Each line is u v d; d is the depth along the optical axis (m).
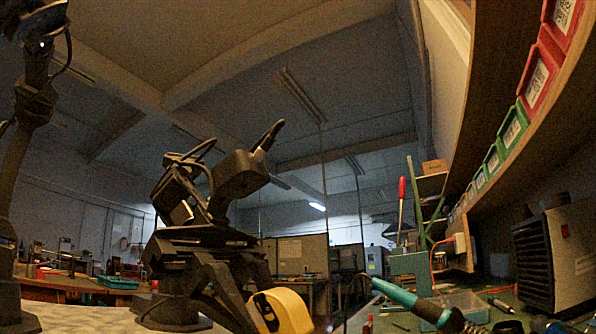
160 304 0.486
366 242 8.556
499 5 0.254
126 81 3.159
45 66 0.213
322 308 3.399
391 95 4.080
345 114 4.696
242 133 5.309
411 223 7.914
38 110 0.310
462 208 0.878
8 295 0.183
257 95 4.122
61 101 3.482
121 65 3.059
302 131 5.299
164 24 2.543
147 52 2.935
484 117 0.592
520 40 0.307
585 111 0.159
